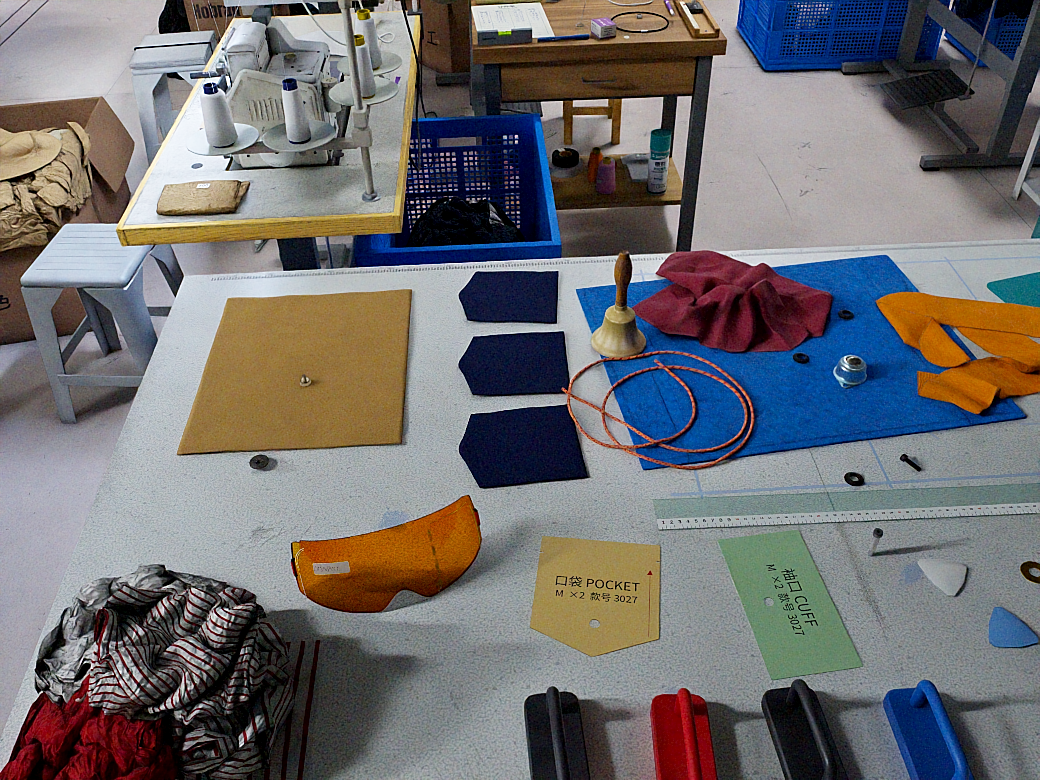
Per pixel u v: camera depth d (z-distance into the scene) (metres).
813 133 3.707
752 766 0.873
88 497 2.254
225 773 0.838
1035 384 1.283
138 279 2.256
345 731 0.910
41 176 2.549
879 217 3.193
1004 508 1.110
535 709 0.901
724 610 1.011
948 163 3.432
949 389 1.249
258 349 1.382
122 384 2.369
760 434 1.216
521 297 1.470
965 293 1.459
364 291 1.499
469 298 1.471
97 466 2.336
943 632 0.981
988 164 3.443
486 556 1.076
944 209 3.227
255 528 1.116
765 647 0.972
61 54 4.600
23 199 2.457
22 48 4.687
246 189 1.844
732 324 1.370
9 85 4.307
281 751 0.886
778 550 1.071
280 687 0.889
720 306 1.391
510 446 1.209
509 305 1.453
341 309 1.457
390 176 1.886
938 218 3.181
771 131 3.727
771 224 3.170
